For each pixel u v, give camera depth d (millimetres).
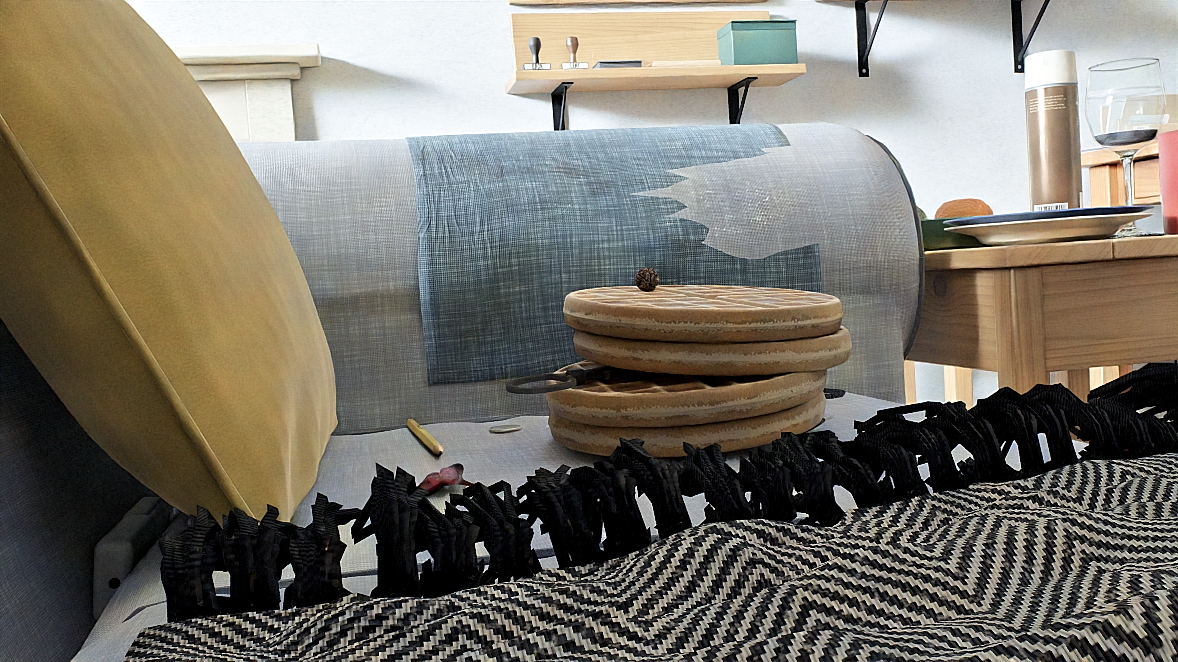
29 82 449
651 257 920
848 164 991
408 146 956
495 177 925
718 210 942
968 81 2439
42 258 450
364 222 883
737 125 1038
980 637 266
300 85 2127
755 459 411
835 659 250
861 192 976
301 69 2126
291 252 633
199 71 2034
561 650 264
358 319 873
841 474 418
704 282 930
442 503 550
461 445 740
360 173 910
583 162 951
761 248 942
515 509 398
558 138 981
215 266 490
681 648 270
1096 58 2507
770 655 250
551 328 904
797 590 291
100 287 446
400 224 888
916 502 400
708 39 2273
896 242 973
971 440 439
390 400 881
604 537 472
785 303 647
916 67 2410
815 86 2360
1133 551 315
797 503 457
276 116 2096
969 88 2440
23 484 519
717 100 2313
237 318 492
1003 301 934
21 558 487
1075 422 484
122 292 451
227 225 519
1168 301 962
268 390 486
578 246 909
